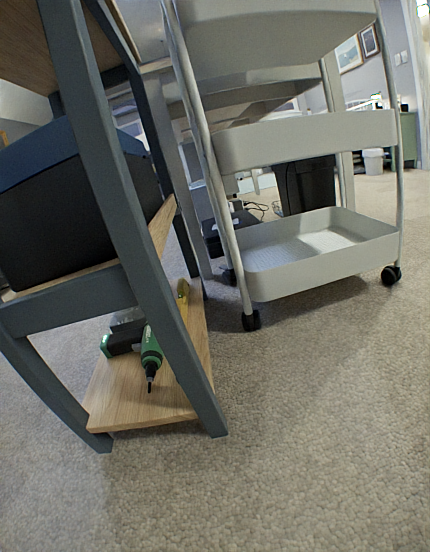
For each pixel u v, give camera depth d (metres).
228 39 0.369
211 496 0.286
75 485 0.320
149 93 0.628
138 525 0.256
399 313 0.503
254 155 0.400
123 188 0.198
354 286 0.650
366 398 0.358
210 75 0.560
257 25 0.327
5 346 0.253
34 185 0.226
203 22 0.293
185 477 0.320
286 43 0.419
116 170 0.190
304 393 0.410
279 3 0.280
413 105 1.734
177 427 0.410
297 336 0.547
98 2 0.207
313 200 0.946
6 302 0.251
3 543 0.215
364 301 0.581
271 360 0.506
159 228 0.325
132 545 0.229
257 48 0.432
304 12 0.290
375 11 0.285
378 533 0.182
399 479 0.228
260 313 0.663
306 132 0.388
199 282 0.718
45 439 0.417
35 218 0.241
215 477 0.312
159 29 2.323
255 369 0.495
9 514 0.261
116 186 0.196
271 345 0.545
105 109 0.177
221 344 0.593
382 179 1.827
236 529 0.237
